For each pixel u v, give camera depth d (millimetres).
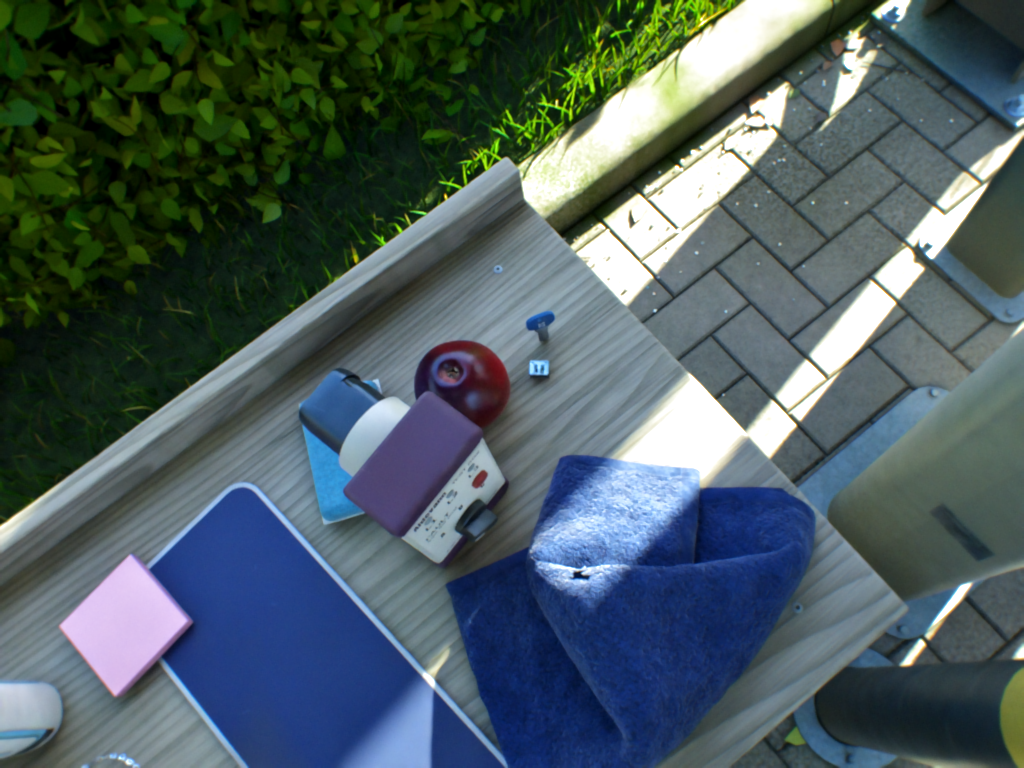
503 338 717
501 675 616
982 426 854
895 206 1637
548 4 1769
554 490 644
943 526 1071
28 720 613
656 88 1677
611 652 557
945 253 1582
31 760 648
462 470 546
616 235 1692
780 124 1729
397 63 1681
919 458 1017
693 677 566
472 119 1709
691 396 680
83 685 662
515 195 746
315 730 626
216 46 1425
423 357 667
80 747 646
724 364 1572
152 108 1472
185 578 677
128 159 1441
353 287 701
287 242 1607
